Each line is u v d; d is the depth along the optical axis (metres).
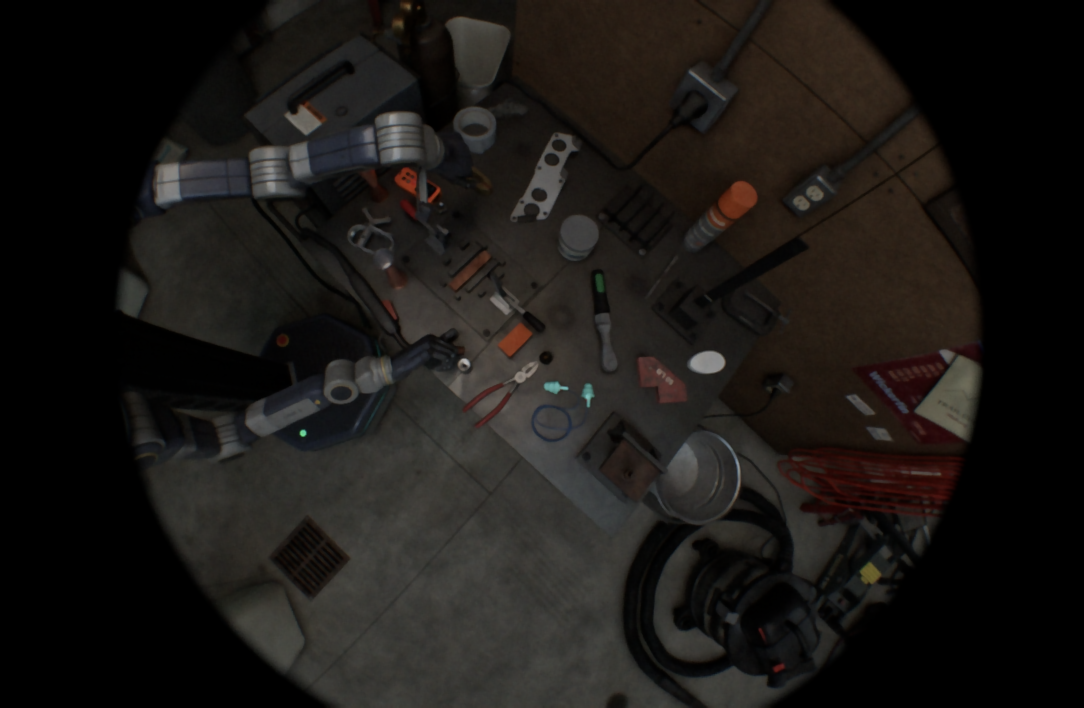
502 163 0.977
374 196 0.891
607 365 0.857
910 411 0.955
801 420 1.426
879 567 1.502
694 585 1.481
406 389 1.633
